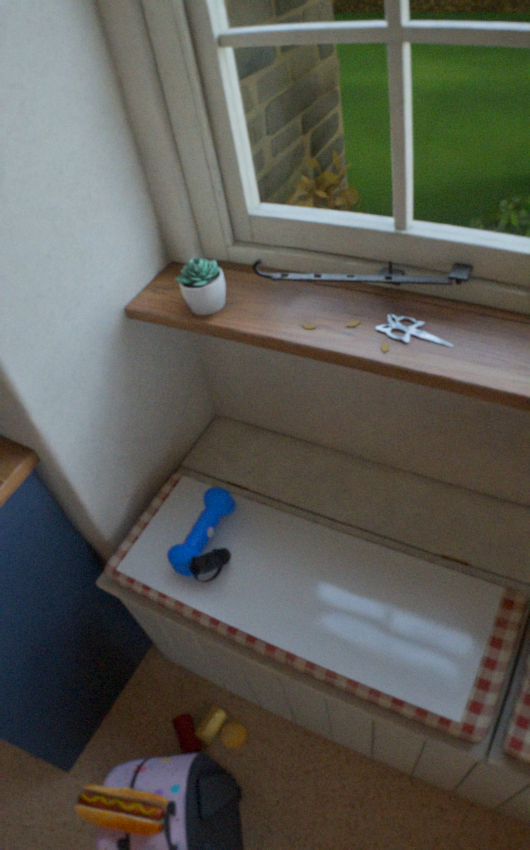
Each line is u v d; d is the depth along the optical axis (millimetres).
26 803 1201
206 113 824
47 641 1079
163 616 1012
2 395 839
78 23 716
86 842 1127
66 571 1085
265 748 1229
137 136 880
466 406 946
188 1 707
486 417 940
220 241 987
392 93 684
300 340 826
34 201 751
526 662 818
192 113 824
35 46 671
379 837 1057
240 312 898
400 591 922
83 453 977
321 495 1138
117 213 899
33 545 989
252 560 1011
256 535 1046
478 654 825
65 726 1192
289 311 878
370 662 849
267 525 1057
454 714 771
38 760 1273
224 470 1223
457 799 1080
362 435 1137
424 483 1114
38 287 801
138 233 956
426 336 783
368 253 874
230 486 1191
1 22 617
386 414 1059
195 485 1149
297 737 1235
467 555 992
